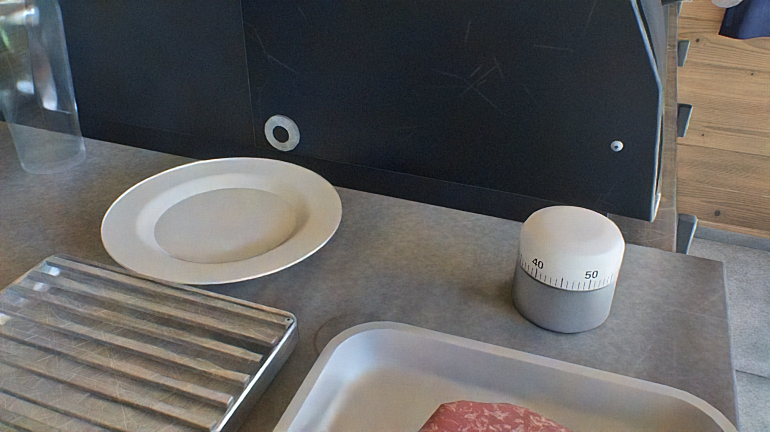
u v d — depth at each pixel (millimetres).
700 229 2154
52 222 522
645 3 456
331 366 359
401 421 357
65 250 491
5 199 551
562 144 494
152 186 545
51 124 686
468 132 516
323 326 423
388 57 508
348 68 524
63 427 349
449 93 505
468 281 463
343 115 547
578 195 509
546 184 514
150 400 342
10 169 594
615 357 402
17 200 550
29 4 619
